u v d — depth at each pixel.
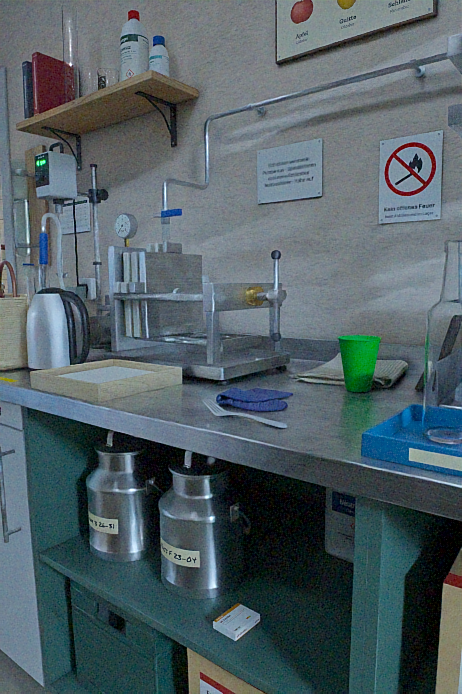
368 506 0.645
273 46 1.382
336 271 1.343
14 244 2.315
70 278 2.078
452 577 0.675
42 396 1.012
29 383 1.109
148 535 1.173
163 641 1.047
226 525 1.013
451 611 0.661
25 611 1.269
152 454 1.470
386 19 1.173
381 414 0.819
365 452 0.619
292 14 1.320
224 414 0.814
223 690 0.943
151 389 1.023
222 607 0.986
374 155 1.244
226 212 1.546
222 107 1.511
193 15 1.540
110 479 1.148
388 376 1.021
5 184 2.289
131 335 1.270
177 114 1.624
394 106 1.200
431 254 1.187
